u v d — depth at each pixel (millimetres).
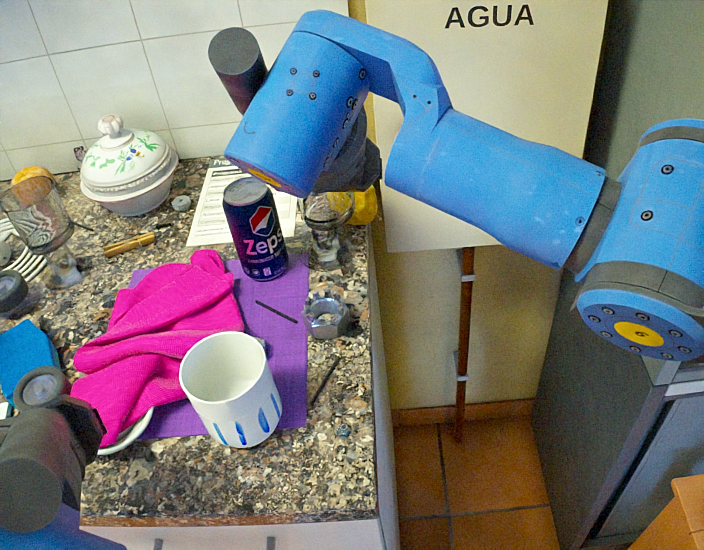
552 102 747
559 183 342
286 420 571
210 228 791
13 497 216
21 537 228
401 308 1224
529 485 1406
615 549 1243
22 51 762
